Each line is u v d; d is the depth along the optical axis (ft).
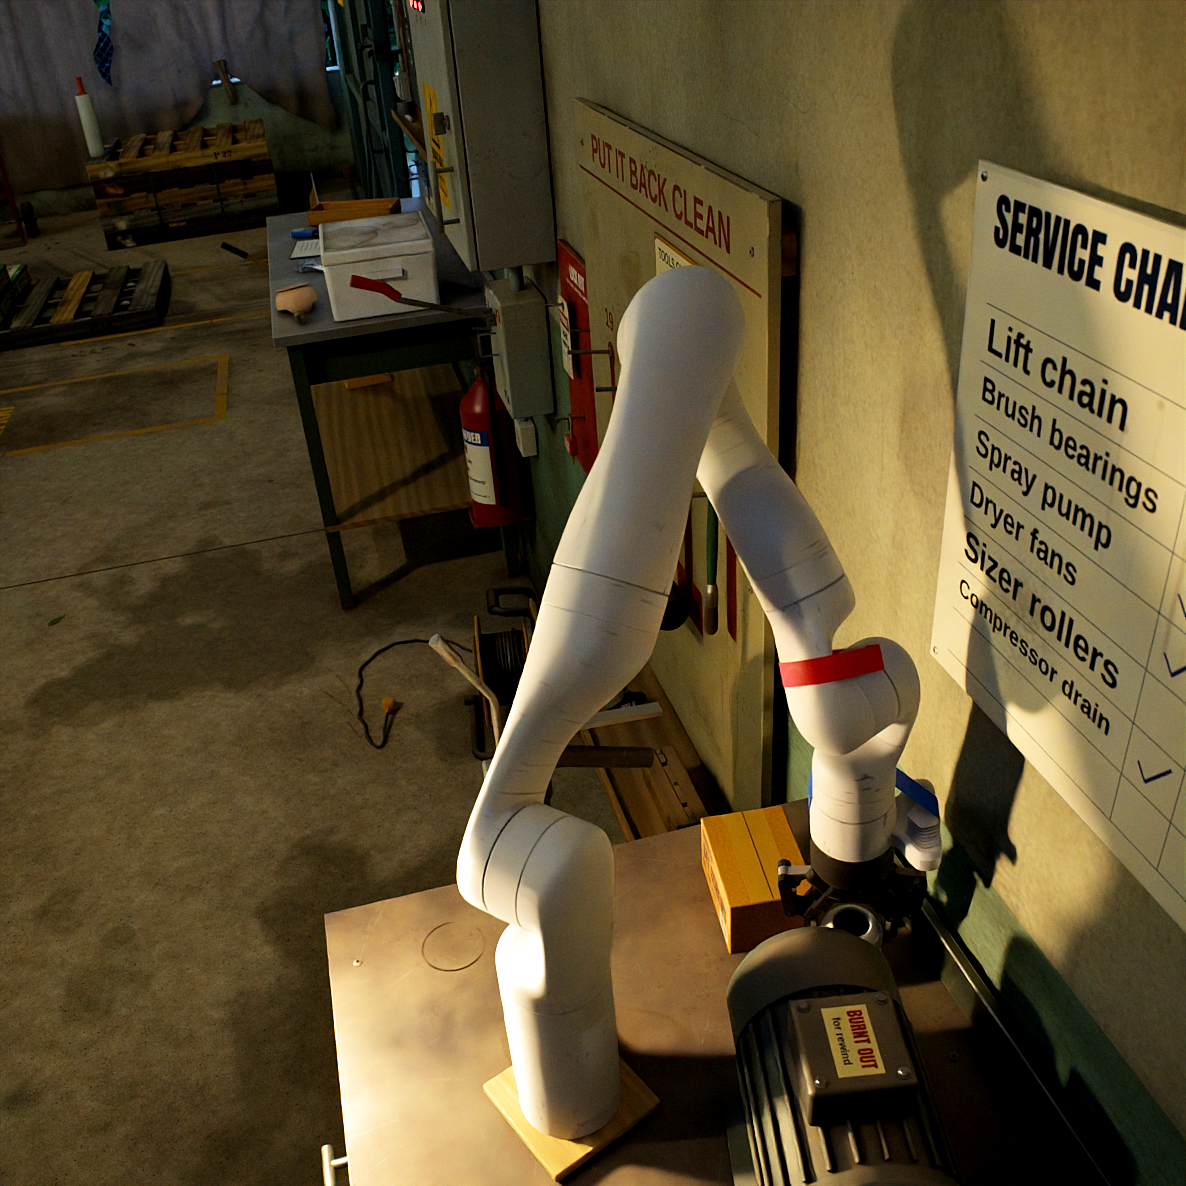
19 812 8.970
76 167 28.336
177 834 8.651
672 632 5.841
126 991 7.364
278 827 8.655
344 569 11.089
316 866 8.272
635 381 2.692
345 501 11.263
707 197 4.110
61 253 25.182
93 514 13.558
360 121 21.940
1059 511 2.560
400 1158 3.164
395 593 11.520
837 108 3.278
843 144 3.287
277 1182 6.150
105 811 8.926
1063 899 2.890
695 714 5.701
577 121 5.725
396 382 13.990
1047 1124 3.039
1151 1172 2.691
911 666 2.886
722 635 4.985
